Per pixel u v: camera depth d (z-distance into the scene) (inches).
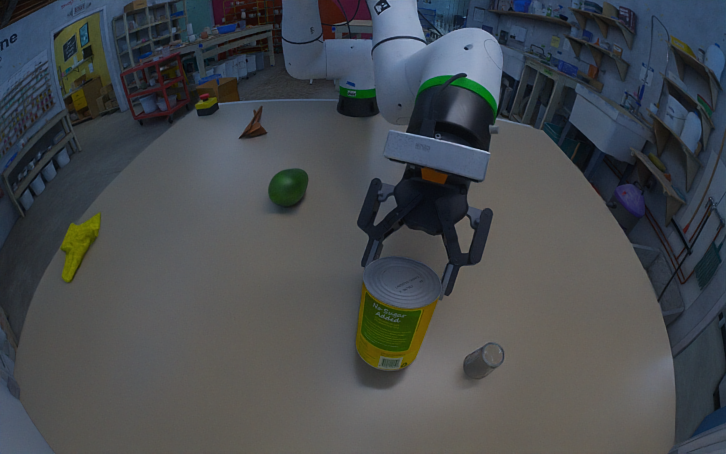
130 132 106.42
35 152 67.81
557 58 92.75
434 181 9.74
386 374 12.00
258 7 198.33
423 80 11.08
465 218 19.92
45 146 75.55
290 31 22.42
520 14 108.12
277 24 204.85
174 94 109.54
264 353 12.51
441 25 516.32
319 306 14.59
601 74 63.99
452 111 9.46
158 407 9.64
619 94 56.58
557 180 25.08
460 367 12.13
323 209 20.18
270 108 35.61
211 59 241.08
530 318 13.88
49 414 5.76
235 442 9.22
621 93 55.29
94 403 8.46
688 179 27.94
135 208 20.15
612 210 53.05
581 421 8.90
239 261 16.55
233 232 18.33
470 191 22.42
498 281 15.84
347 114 32.92
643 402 7.89
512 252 17.57
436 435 9.82
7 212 49.70
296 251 17.29
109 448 6.86
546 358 12.00
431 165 8.27
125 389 9.79
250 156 25.76
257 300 14.66
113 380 9.93
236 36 121.21
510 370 11.78
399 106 15.21
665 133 35.89
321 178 23.00
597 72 64.27
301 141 27.90
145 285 14.71
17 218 59.69
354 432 10.03
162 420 9.21
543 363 11.81
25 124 51.38
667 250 39.84
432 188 10.63
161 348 11.96
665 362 9.14
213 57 239.41
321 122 31.57
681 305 29.79
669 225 39.69
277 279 15.73
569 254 17.45
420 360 12.49
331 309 14.49
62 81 125.45
